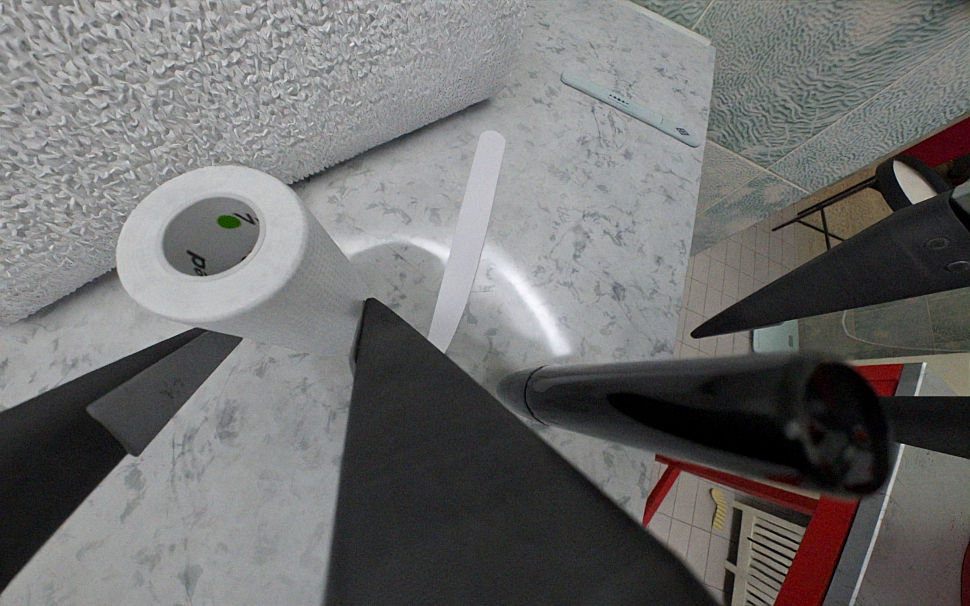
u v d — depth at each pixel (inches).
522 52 7.77
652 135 7.57
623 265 6.21
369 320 2.90
